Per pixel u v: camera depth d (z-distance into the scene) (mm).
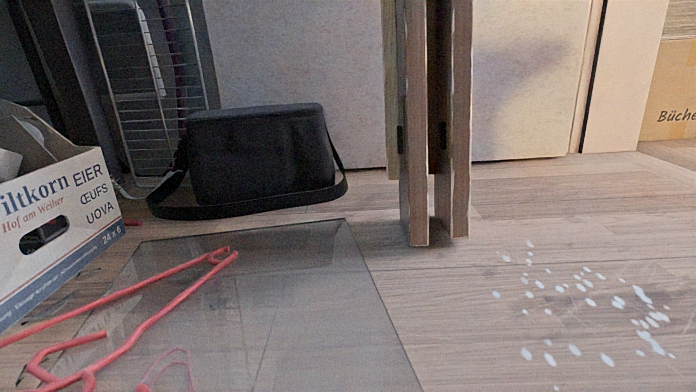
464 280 469
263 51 811
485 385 323
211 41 802
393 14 539
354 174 895
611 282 447
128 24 805
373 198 744
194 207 675
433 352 362
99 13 802
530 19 794
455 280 470
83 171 562
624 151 940
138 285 471
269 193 744
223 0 774
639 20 831
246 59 816
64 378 332
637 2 818
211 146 700
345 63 822
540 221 607
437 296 442
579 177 786
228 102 848
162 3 783
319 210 704
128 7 773
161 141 912
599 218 605
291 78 831
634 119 909
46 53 740
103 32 818
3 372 370
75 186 545
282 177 734
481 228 597
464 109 493
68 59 744
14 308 441
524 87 845
